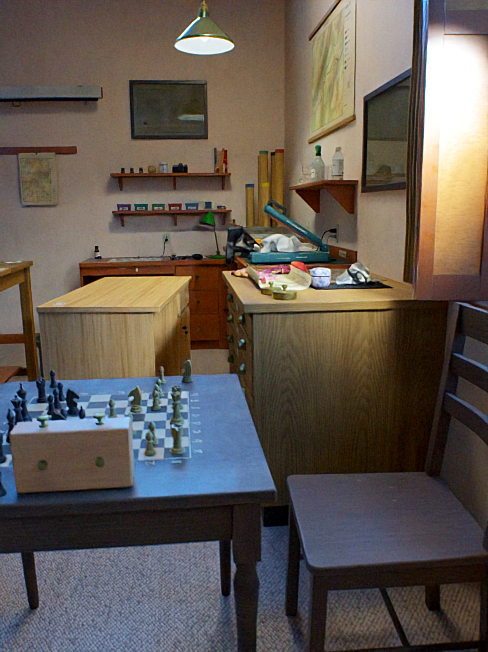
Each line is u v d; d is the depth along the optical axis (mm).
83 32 4586
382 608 1638
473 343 1797
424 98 1637
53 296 5012
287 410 1977
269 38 4771
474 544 1206
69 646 1493
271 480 976
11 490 939
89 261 4623
